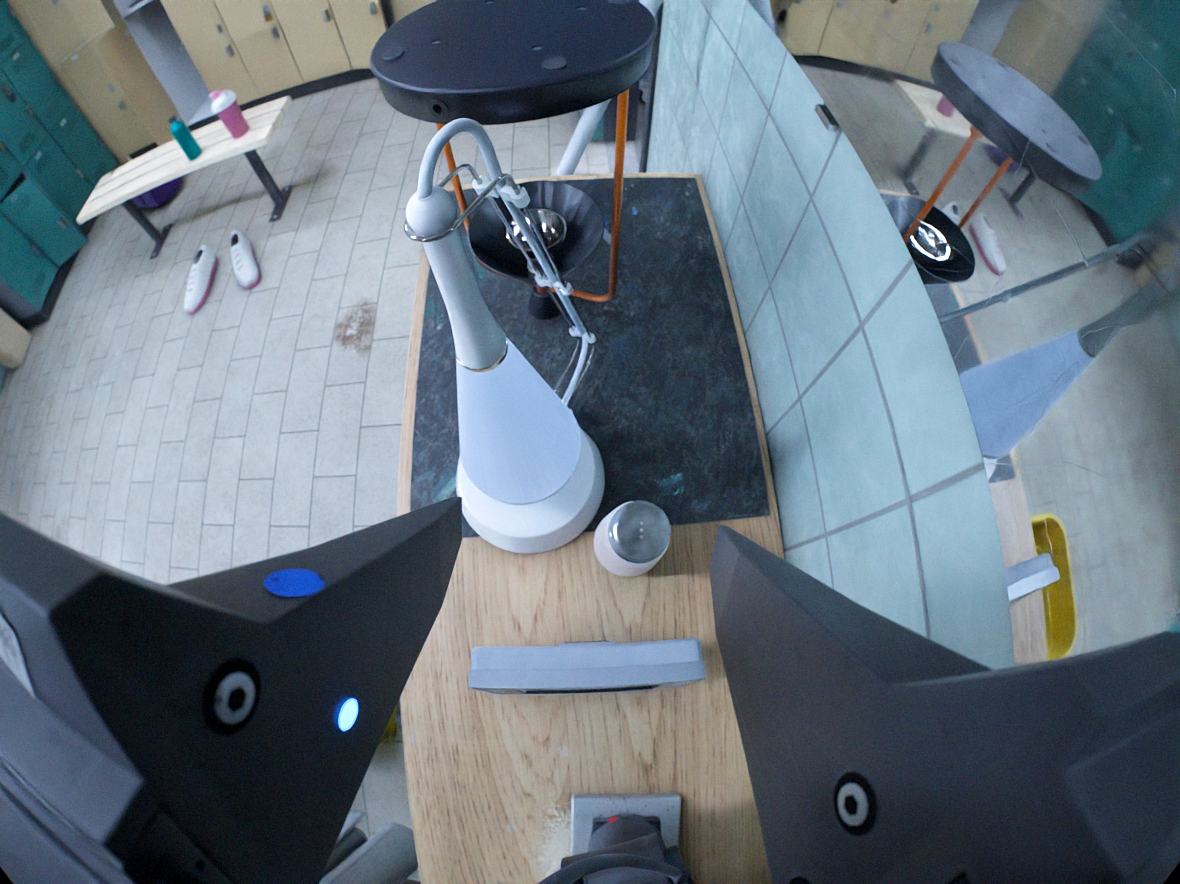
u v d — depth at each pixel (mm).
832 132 258
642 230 530
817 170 289
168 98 1762
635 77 219
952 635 185
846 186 258
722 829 322
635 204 545
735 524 418
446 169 1798
